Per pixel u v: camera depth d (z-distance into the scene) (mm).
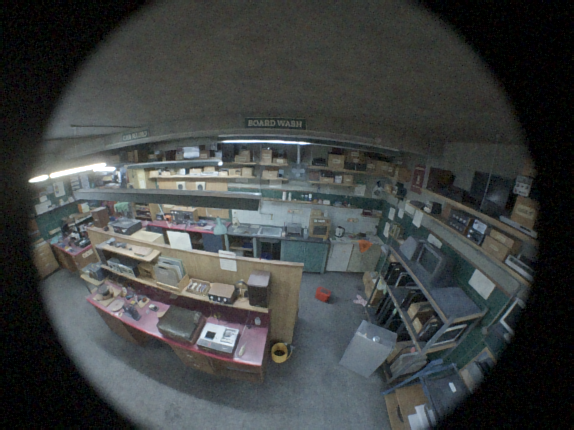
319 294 3046
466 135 1135
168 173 3607
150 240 1815
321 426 1146
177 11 271
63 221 2812
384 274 2466
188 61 591
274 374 1766
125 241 1808
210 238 3730
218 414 1203
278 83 959
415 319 1523
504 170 917
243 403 1373
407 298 1722
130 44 347
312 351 2105
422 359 1486
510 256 728
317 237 3689
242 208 1157
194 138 3518
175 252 1750
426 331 1243
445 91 583
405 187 2815
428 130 1454
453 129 1124
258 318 1688
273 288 1788
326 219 3531
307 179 3636
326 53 559
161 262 1664
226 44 500
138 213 4064
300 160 3430
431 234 2051
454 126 1039
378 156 3092
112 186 3768
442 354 1327
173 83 812
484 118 653
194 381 1516
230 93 1143
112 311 1417
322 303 3010
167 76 700
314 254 3655
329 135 1926
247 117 1913
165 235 3949
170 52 482
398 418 1057
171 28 339
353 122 1834
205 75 778
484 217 967
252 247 3946
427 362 1507
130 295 1724
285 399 1460
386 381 1560
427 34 285
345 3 267
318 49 536
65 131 1096
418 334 1385
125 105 986
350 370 1791
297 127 1916
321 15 333
